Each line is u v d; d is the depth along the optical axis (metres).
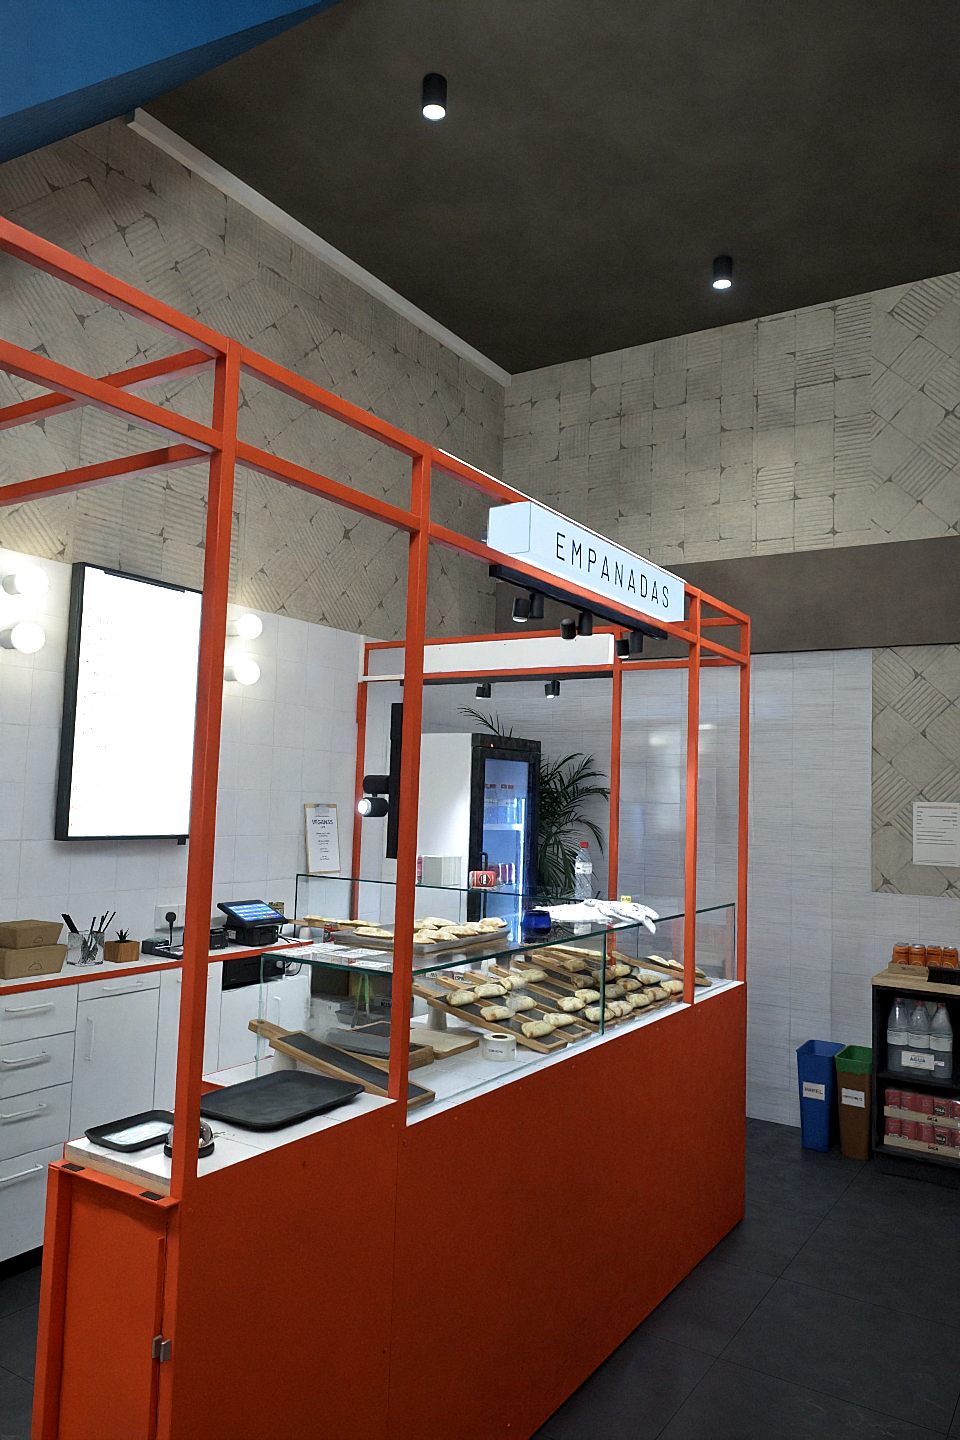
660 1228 3.164
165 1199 1.582
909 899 4.788
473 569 5.945
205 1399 1.611
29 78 2.160
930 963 4.595
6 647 3.443
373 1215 1.973
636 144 4.038
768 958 5.121
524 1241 2.459
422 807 5.070
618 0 3.316
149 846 3.957
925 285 4.984
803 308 5.308
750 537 5.353
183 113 3.940
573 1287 2.669
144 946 3.832
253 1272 1.702
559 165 4.187
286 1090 2.078
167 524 4.051
